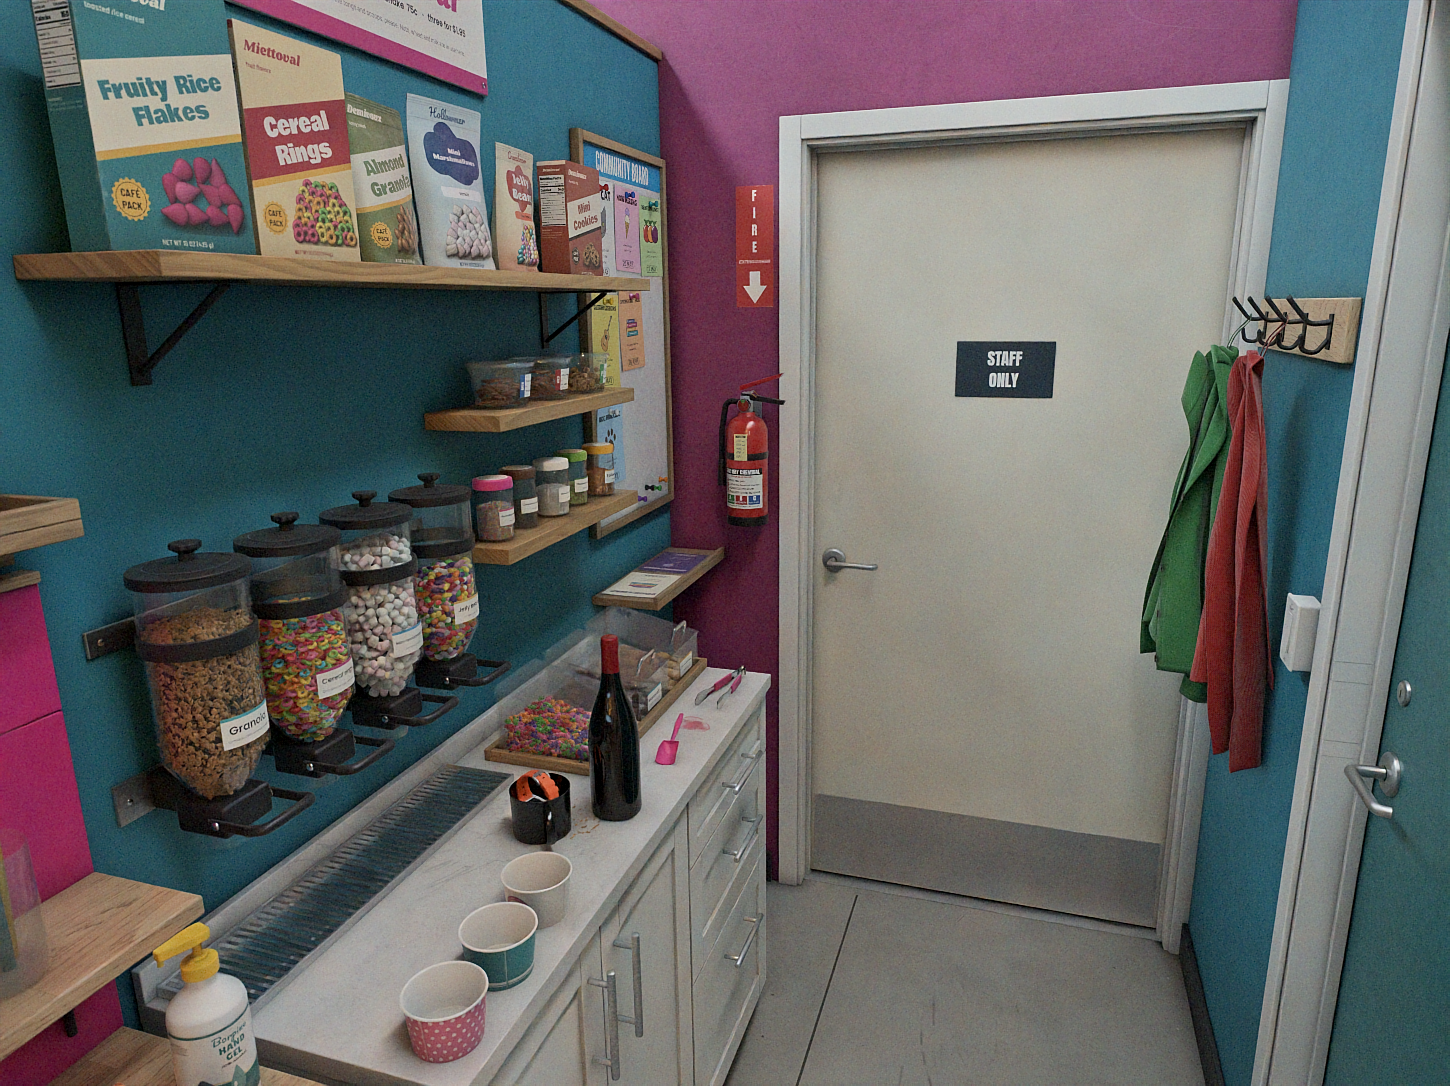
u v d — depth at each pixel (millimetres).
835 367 2511
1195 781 2386
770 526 2591
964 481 2476
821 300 2481
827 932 2613
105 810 1063
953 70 2190
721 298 2485
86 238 901
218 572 1009
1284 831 1667
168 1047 1044
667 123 2422
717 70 2353
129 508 1068
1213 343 2223
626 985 1442
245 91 1036
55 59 863
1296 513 1725
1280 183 2010
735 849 1973
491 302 1742
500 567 1830
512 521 1636
